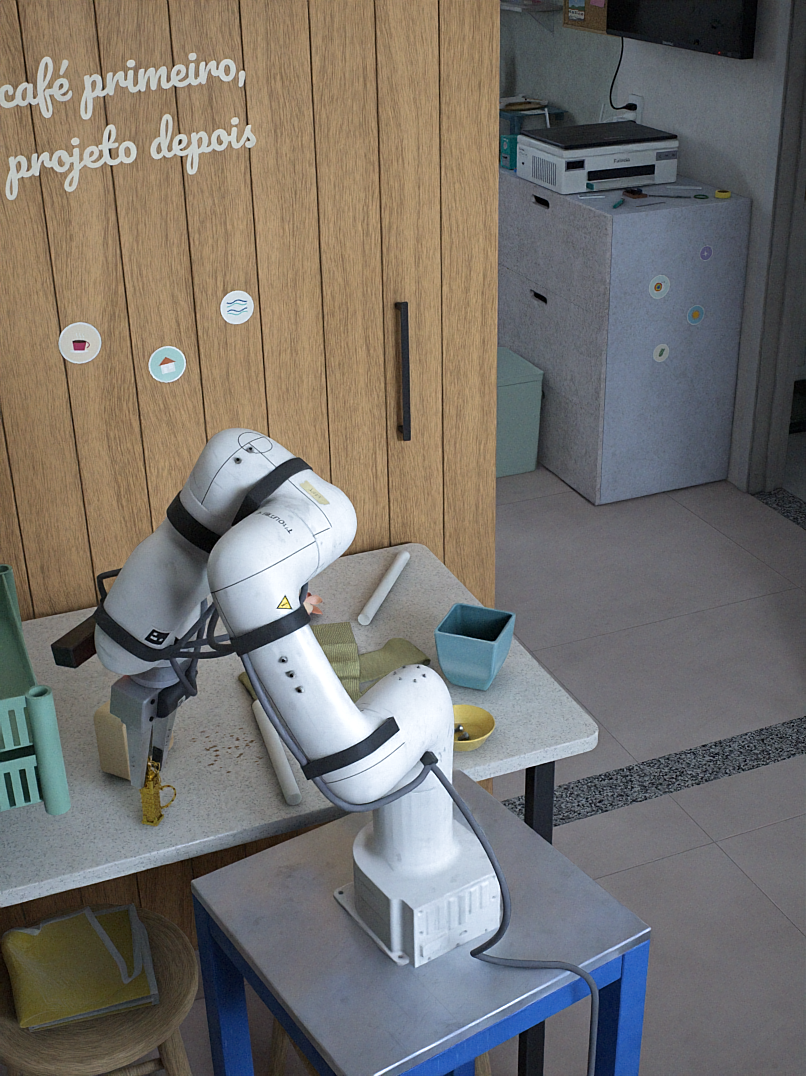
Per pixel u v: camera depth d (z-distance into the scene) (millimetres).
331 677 1179
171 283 1915
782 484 4201
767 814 2763
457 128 1982
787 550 3812
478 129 1996
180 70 1800
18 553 1993
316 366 2053
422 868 1341
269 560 1169
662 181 4041
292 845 1502
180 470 2038
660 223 3770
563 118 6477
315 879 1451
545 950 1348
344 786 1201
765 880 2584
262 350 2013
